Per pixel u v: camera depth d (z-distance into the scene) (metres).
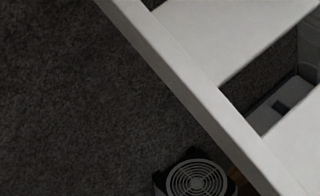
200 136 1.704
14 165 1.228
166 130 1.563
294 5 0.434
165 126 1.549
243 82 1.706
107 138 1.405
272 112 1.757
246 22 0.422
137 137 1.488
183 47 0.408
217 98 0.386
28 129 1.201
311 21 1.698
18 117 1.162
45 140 1.255
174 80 0.399
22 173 1.260
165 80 0.416
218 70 0.405
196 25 0.416
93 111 1.315
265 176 0.372
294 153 0.391
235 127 0.380
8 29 1.026
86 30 1.164
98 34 1.194
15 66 1.085
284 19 0.428
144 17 0.400
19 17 1.029
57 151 1.303
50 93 1.190
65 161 1.342
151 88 1.417
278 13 0.429
